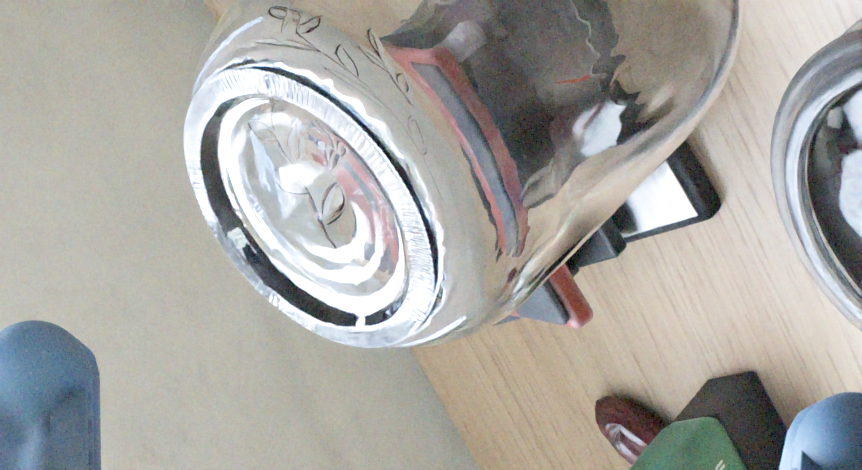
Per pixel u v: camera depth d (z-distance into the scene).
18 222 0.683
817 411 0.250
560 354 0.692
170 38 0.729
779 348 0.600
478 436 0.766
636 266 0.630
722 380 0.625
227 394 0.730
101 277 0.701
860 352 0.572
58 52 0.699
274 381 0.743
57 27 0.700
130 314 0.707
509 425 0.745
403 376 0.782
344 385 0.763
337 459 0.758
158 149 0.721
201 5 0.739
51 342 0.261
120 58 0.715
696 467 0.589
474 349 0.731
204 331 0.726
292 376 0.749
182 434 0.716
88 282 0.698
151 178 0.718
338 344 0.763
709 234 0.594
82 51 0.705
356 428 0.765
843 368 0.582
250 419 0.735
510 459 0.759
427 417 0.788
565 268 0.535
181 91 0.730
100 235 0.703
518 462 0.756
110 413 0.699
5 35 0.686
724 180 0.573
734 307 0.605
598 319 0.663
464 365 0.743
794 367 0.600
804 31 0.511
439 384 0.764
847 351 0.576
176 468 0.713
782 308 0.588
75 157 0.699
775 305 0.590
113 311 0.703
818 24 0.505
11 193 0.682
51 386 0.259
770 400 0.617
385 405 0.775
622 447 0.668
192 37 0.735
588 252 0.607
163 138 0.723
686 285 0.617
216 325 0.730
